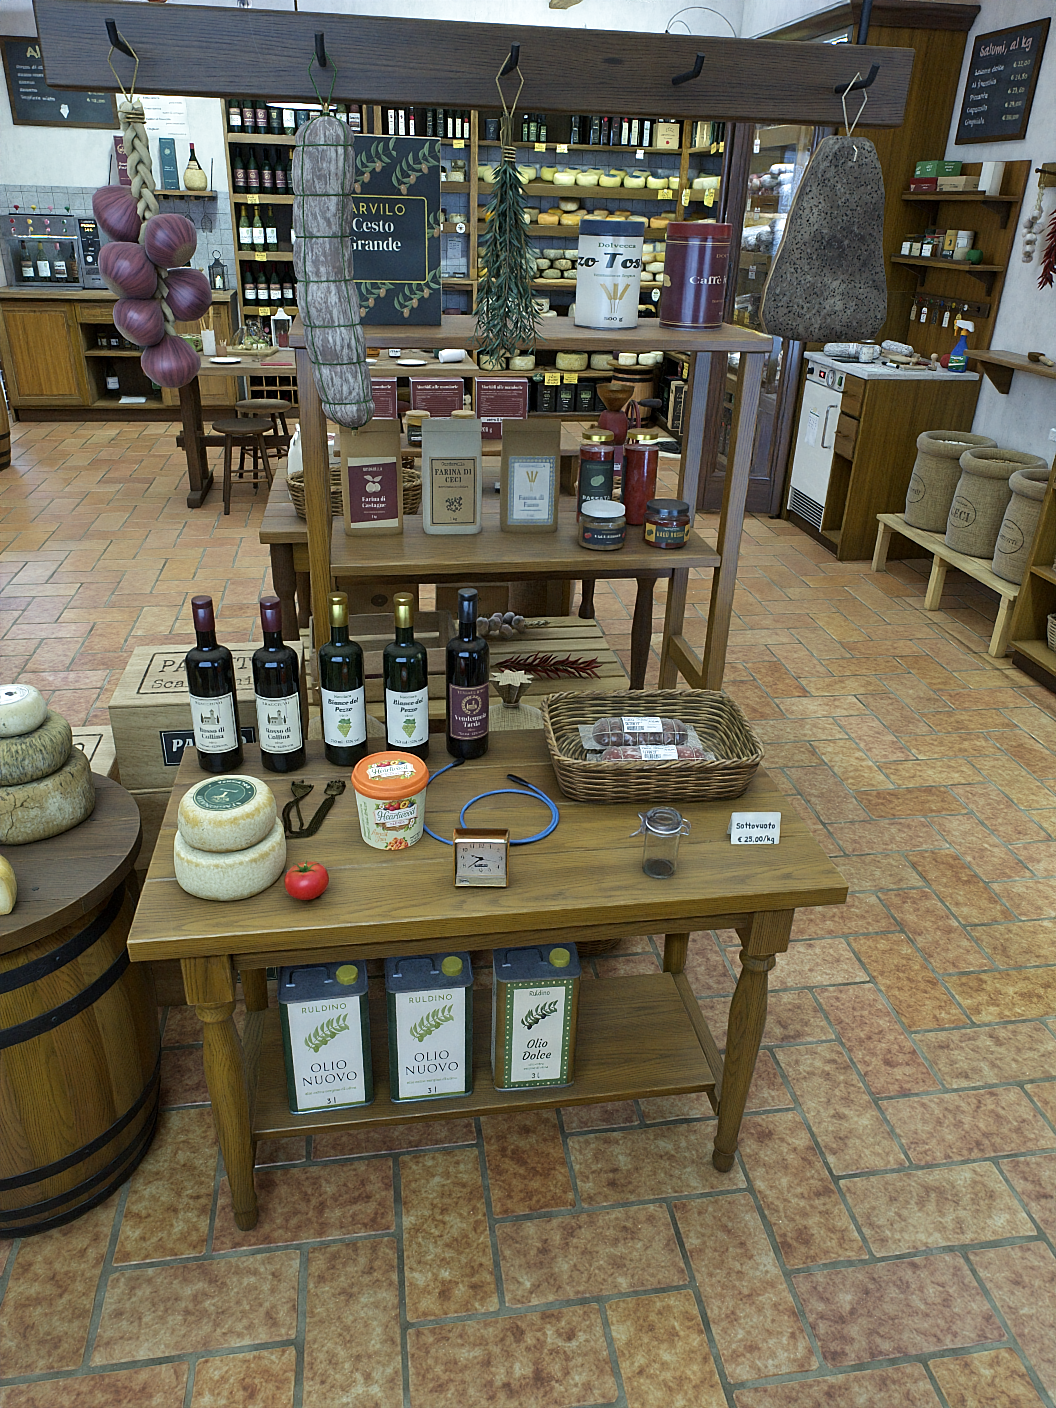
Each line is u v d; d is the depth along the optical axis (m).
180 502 5.510
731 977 2.231
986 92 4.479
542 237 7.656
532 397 8.183
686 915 1.409
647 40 1.092
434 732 3.217
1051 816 2.873
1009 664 3.843
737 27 7.249
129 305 1.055
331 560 1.735
